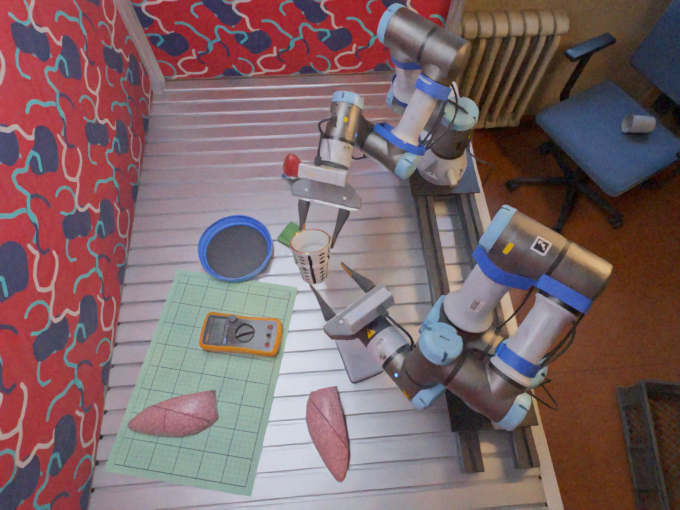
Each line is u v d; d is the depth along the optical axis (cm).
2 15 70.4
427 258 107.5
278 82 137.0
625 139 178.3
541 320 62.3
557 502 88.7
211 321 99.0
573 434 172.6
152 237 112.2
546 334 62.0
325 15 121.2
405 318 104.5
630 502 162.8
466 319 75.0
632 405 170.2
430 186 115.7
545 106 234.2
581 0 180.9
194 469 89.1
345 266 85.4
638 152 175.0
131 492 87.3
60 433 78.7
